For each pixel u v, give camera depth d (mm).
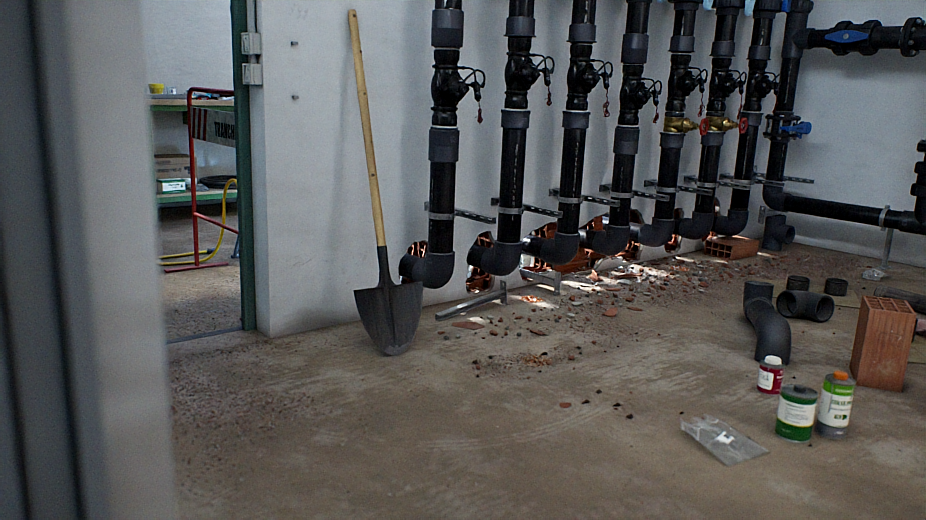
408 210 3315
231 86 5816
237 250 4213
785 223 5358
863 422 2446
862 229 4954
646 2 3672
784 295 3576
